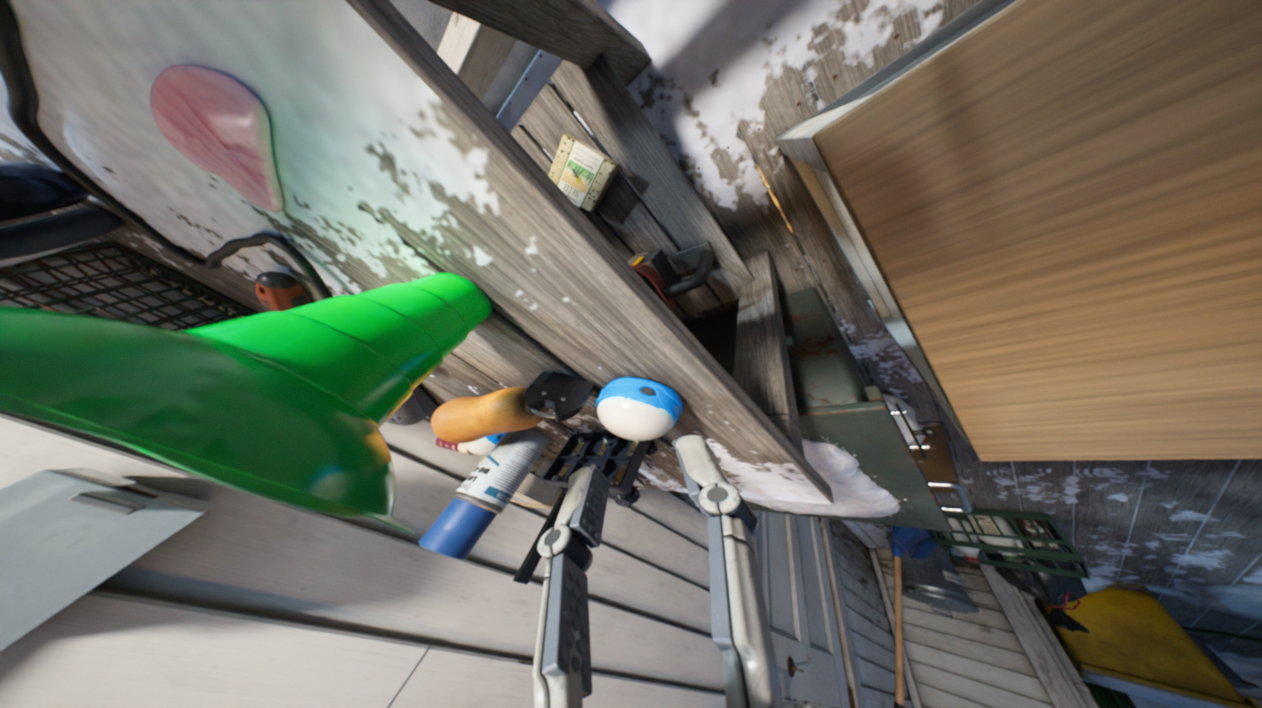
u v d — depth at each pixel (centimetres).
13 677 21.5
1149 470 96.5
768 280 60.2
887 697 139.8
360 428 9.5
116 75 12.7
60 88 14.2
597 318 16.0
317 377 9.4
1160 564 136.1
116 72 12.6
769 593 100.9
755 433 20.5
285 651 29.6
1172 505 105.7
